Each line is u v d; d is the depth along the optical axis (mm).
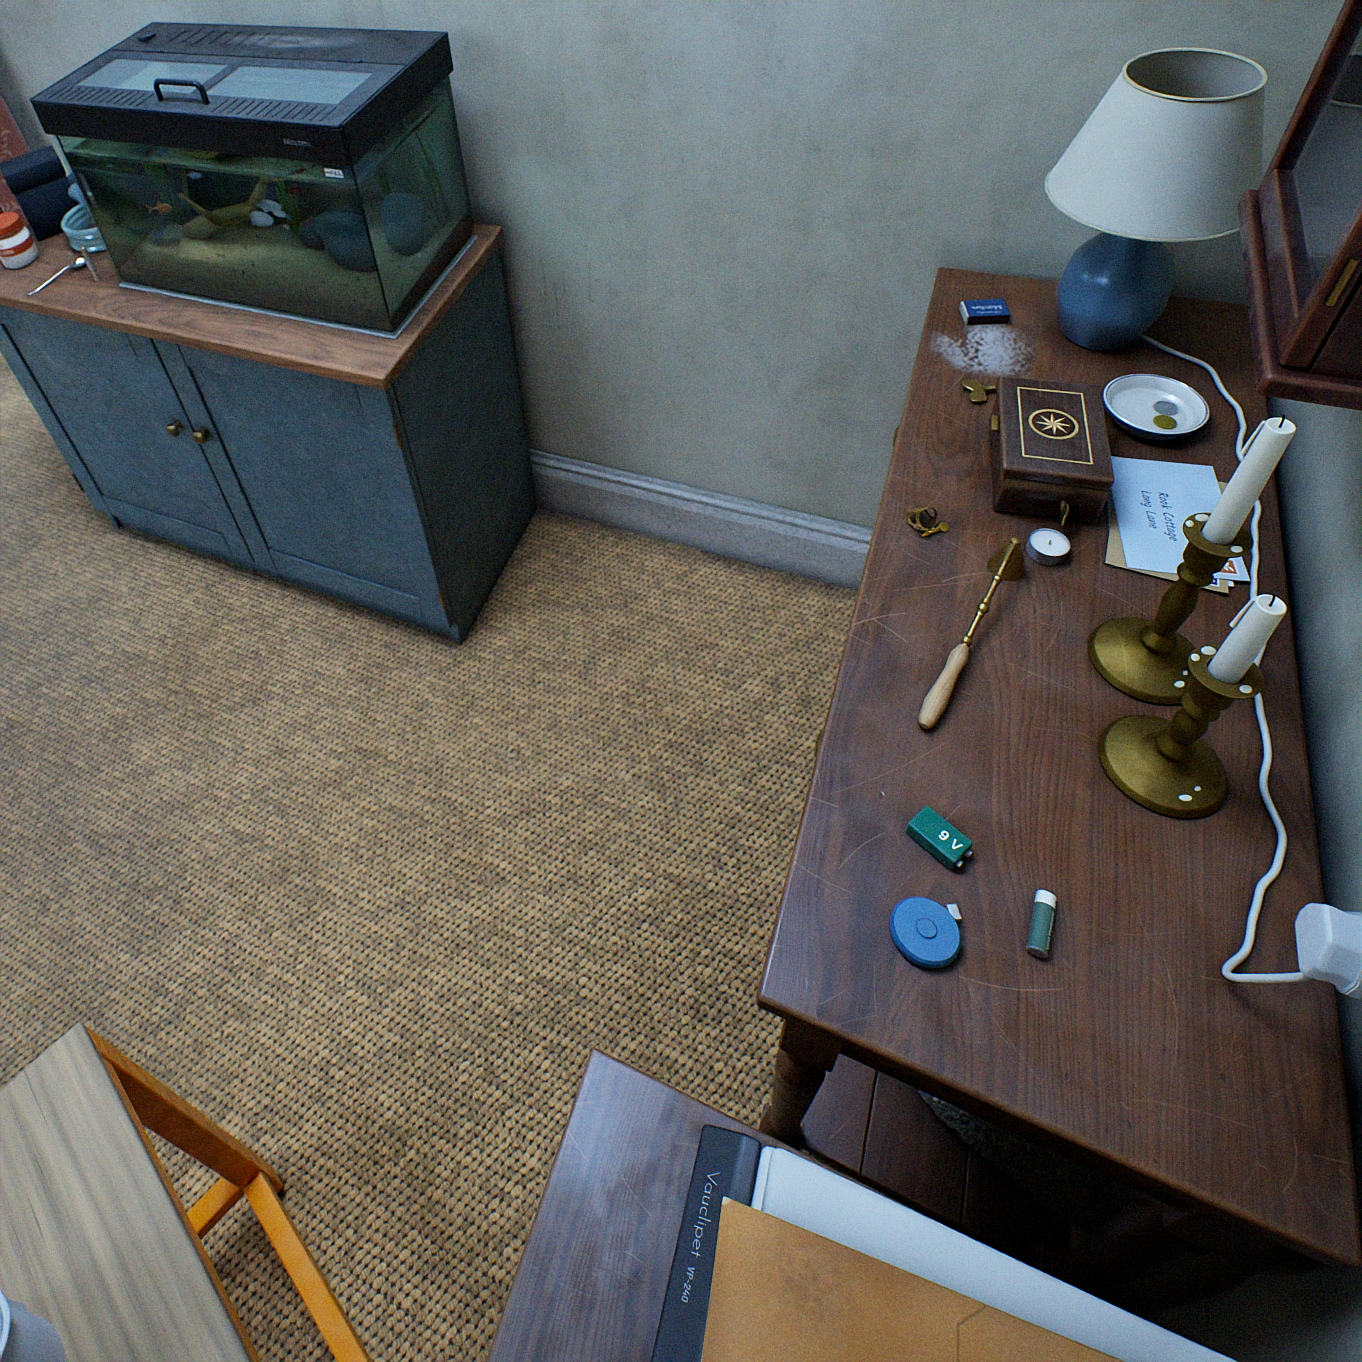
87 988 1616
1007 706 904
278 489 1890
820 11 1282
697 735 1784
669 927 1550
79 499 2521
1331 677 870
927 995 745
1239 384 1151
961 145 1314
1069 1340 518
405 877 1673
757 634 1921
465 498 1872
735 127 1444
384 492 1724
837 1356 526
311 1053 1495
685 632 1950
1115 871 788
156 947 1649
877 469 1754
